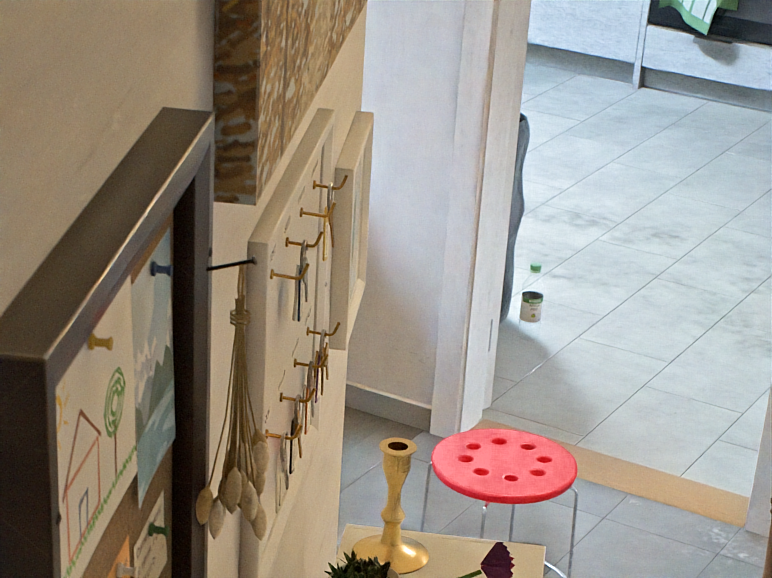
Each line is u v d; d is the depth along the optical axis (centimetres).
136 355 112.5
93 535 106.2
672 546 452.7
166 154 110.9
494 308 496.1
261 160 138.3
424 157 467.1
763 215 661.1
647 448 497.9
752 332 569.4
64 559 100.0
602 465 486.3
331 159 191.4
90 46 99.8
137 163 109.3
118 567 113.9
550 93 779.3
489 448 416.9
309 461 202.3
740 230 646.9
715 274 609.7
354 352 503.7
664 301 587.6
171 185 108.0
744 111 769.8
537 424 507.4
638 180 687.9
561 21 794.5
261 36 132.1
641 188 680.2
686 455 495.4
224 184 137.8
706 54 767.3
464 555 215.5
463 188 462.7
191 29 124.8
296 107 152.6
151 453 119.5
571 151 713.7
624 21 779.9
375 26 459.0
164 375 120.8
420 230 476.7
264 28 132.9
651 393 528.0
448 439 420.6
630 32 780.5
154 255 114.6
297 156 176.6
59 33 93.6
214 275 143.5
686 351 554.7
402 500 466.6
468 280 473.1
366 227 230.2
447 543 217.7
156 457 121.2
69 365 91.7
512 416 511.0
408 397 500.5
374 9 457.2
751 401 526.5
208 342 125.5
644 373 539.6
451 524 457.1
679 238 637.1
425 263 480.0
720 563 446.7
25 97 89.1
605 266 611.4
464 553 215.9
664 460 492.3
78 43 97.4
